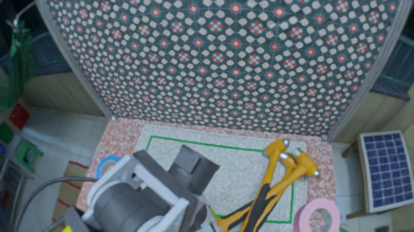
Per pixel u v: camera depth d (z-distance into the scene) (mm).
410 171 674
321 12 256
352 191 1057
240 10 293
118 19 330
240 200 485
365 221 899
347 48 297
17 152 1131
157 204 180
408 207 689
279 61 372
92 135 1518
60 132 1573
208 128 633
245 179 519
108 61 440
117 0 290
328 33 286
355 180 1099
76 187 1216
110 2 293
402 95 731
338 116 474
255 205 395
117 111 652
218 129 628
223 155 568
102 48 402
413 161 762
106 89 547
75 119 1657
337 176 1145
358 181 1090
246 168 538
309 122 524
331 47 309
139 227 120
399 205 614
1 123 1457
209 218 273
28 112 1861
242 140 593
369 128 1067
